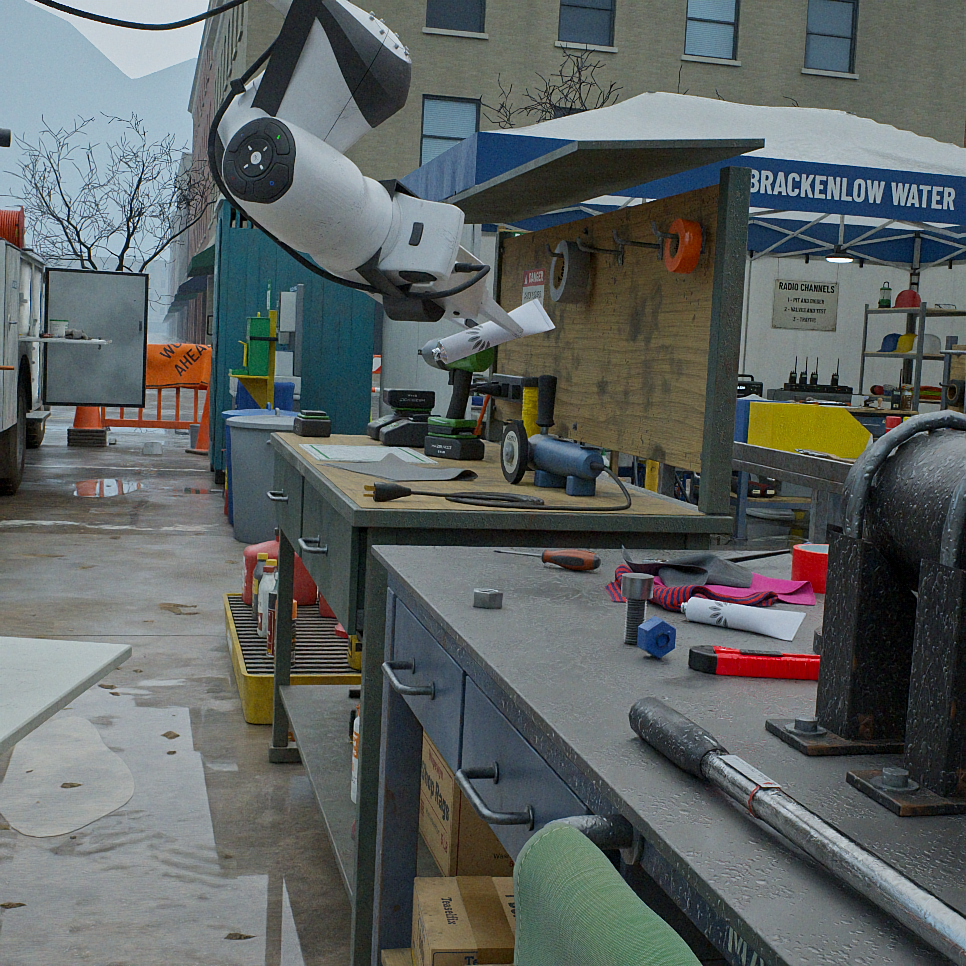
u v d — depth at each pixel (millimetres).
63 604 5579
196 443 12894
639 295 2603
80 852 2950
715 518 2213
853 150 8726
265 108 1131
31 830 3059
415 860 1834
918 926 633
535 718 1042
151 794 3348
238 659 4162
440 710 1487
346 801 2749
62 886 2763
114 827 3111
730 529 2221
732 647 1303
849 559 972
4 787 3333
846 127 9414
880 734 975
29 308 9572
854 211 8184
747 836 786
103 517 8202
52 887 2755
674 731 909
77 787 3365
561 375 3092
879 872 674
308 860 2978
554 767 1059
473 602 1447
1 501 8693
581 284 2863
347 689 3635
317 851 3034
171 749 3719
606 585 1616
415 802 1825
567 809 1030
